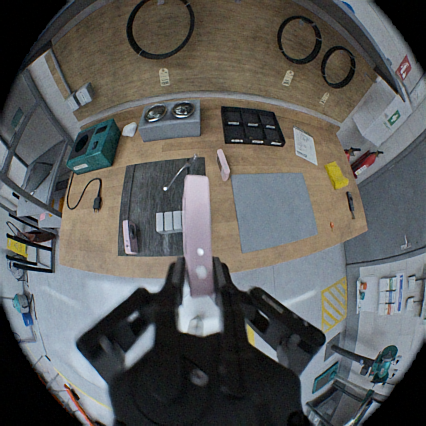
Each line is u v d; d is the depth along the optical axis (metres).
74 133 0.499
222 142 0.584
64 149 0.457
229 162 0.557
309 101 0.581
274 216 0.502
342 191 0.608
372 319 0.731
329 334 1.115
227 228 0.481
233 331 0.052
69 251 0.361
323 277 1.345
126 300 0.062
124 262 0.402
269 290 1.262
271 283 1.284
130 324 0.064
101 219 0.429
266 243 0.470
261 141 0.580
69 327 0.724
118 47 0.251
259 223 0.488
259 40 0.335
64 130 0.423
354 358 0.590
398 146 0.536
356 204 0.604
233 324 0.058
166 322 0.052
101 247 0.400
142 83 0.438
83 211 0.423
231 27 0.292
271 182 0.542
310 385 0.848
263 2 0.188
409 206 0.474
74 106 0.325
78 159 0.377
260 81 0.511
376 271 0.878
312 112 0.664
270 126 0.622
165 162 0.523
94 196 0.449
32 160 0.379
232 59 0.417
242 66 0.446
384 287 0.670
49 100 0.214
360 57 0.226
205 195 0.122
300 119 0.704
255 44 0.353
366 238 1.105
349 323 1.103
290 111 0.657
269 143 0.594
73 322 0.779
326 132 0.744
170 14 0.215
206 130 0.595
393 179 0.682
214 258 0.123
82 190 0.446
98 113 0.482
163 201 0.479
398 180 0.611
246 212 0.494
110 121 0.444
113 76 0.350
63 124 0.396
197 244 0.109
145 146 0.540
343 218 0.558
